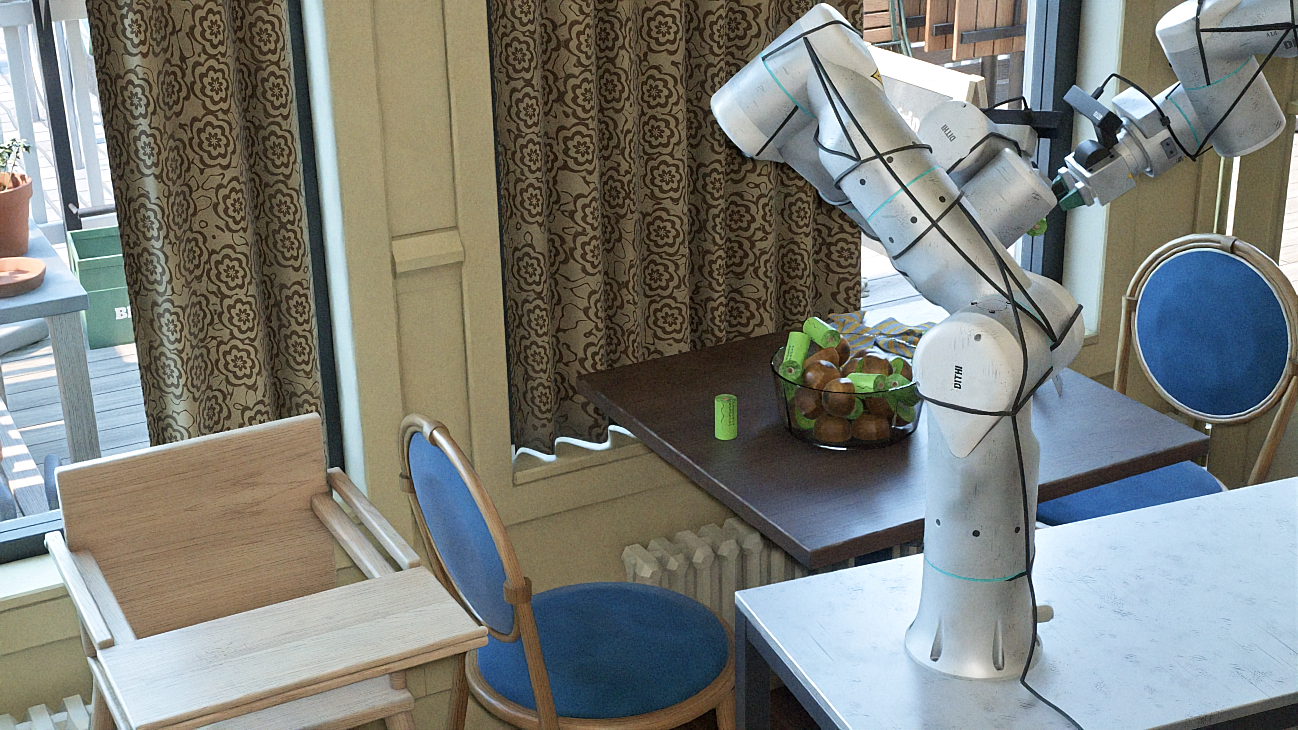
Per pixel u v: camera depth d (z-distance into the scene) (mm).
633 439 3042
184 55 2519
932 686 2000
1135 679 2005
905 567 2258
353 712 2258
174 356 2615
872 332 2989
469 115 2673
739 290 3128
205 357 2677
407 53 2604
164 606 2418
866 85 2008
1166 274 3147
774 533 2379
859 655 2064
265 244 2691
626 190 2903
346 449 2869
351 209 2636
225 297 2650
